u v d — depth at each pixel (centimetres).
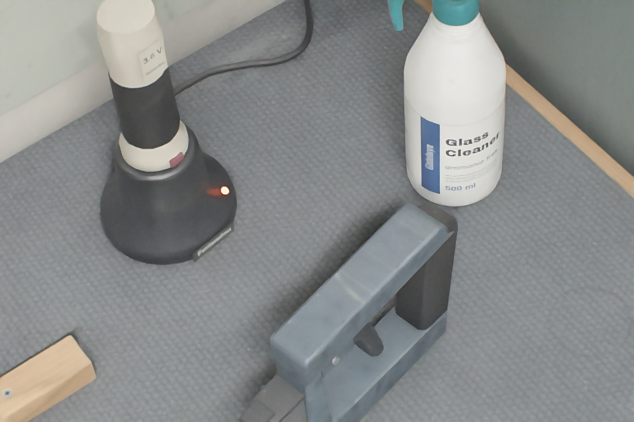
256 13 130.4
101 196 117.1
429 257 100.5
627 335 108.9
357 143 120.9
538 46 122.1
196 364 109.6
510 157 119.2
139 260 114.8
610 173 117.9
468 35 104.7
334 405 103.6
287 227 116.4
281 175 119.4
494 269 113.0
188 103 124.4
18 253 116.3
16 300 113.8
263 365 109.2
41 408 107.4
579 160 118.6
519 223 115.4
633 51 111.0
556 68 121.5
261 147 121.2
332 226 116.2
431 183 114.8
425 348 108.4
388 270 97.8
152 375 109.2
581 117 122.2
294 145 121.1
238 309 112.2
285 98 124.1
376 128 121.7
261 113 123.3
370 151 120.3
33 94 117.4
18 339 111.7
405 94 110.7
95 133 123.1
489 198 116.9
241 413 107.0
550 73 122.7
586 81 118.7
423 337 107.0
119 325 111.9
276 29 128.7
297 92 124.4
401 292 106.0
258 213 117.3
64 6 113.5
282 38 128.1
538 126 120.9
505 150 119.6
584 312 110.3
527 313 110.5
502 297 111.5
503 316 110.5
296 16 129.5
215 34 128.9
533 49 123.0
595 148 119.4
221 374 109.0
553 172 118.1
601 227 114.7
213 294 113.1
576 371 107.4
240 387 108.2
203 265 114.7
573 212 115.7
